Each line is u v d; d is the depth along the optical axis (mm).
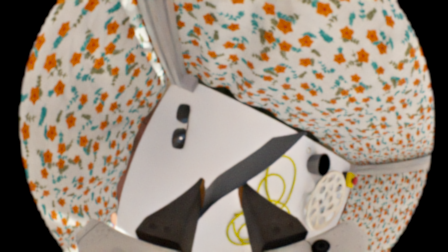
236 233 281
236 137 359
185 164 321
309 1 77
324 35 109
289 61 182
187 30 206
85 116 122
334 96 190
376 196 207
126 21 112
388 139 153
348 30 80
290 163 366
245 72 268
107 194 213
